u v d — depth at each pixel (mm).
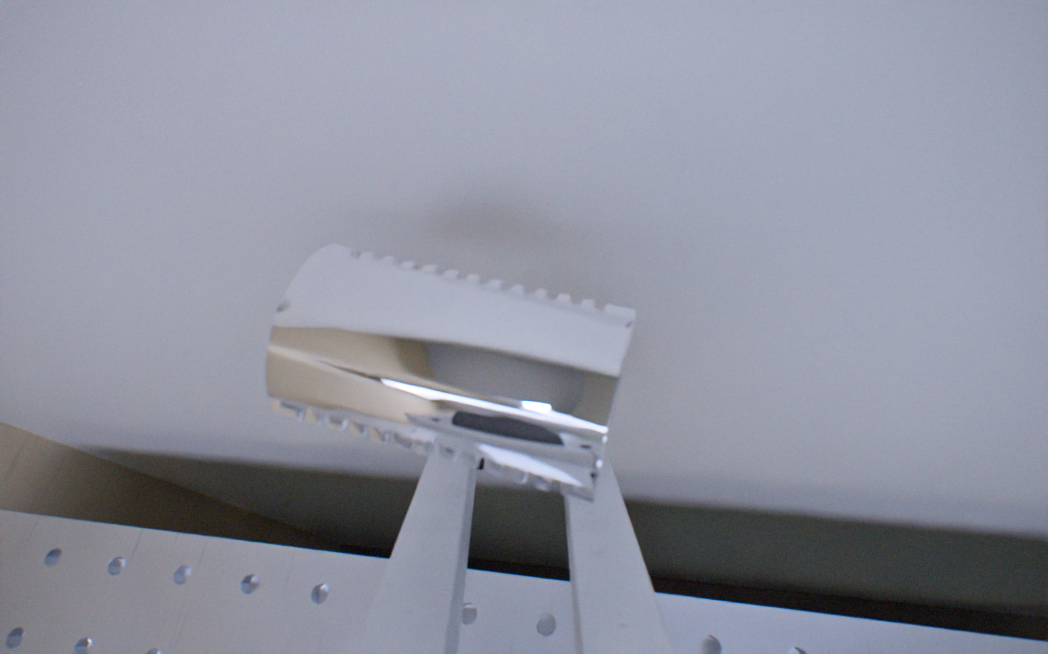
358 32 123
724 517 552
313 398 79
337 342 77
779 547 678
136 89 144
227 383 345
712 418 313
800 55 117
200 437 480
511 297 79
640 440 361
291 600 382
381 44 125
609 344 73
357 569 388
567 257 190
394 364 75
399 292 79
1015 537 498
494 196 167
